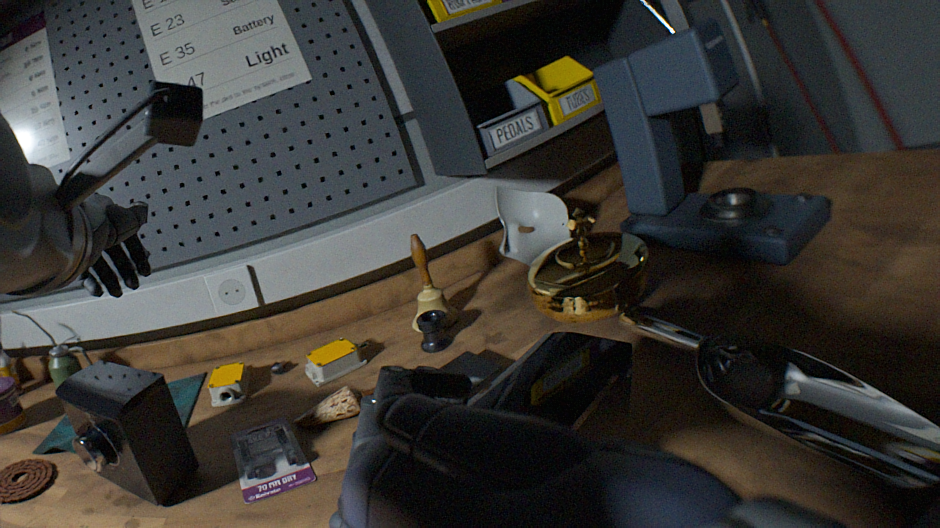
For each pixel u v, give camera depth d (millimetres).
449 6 464
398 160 629
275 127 684
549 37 568
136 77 755
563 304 262
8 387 513
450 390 108
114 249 322
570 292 257
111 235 237
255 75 702
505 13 457
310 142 683
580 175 540
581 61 543
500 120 435
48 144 785
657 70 241
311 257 610
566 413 93
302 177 664
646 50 253
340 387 418
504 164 558
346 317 613
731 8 372
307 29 690
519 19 524
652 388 119
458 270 574
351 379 427
